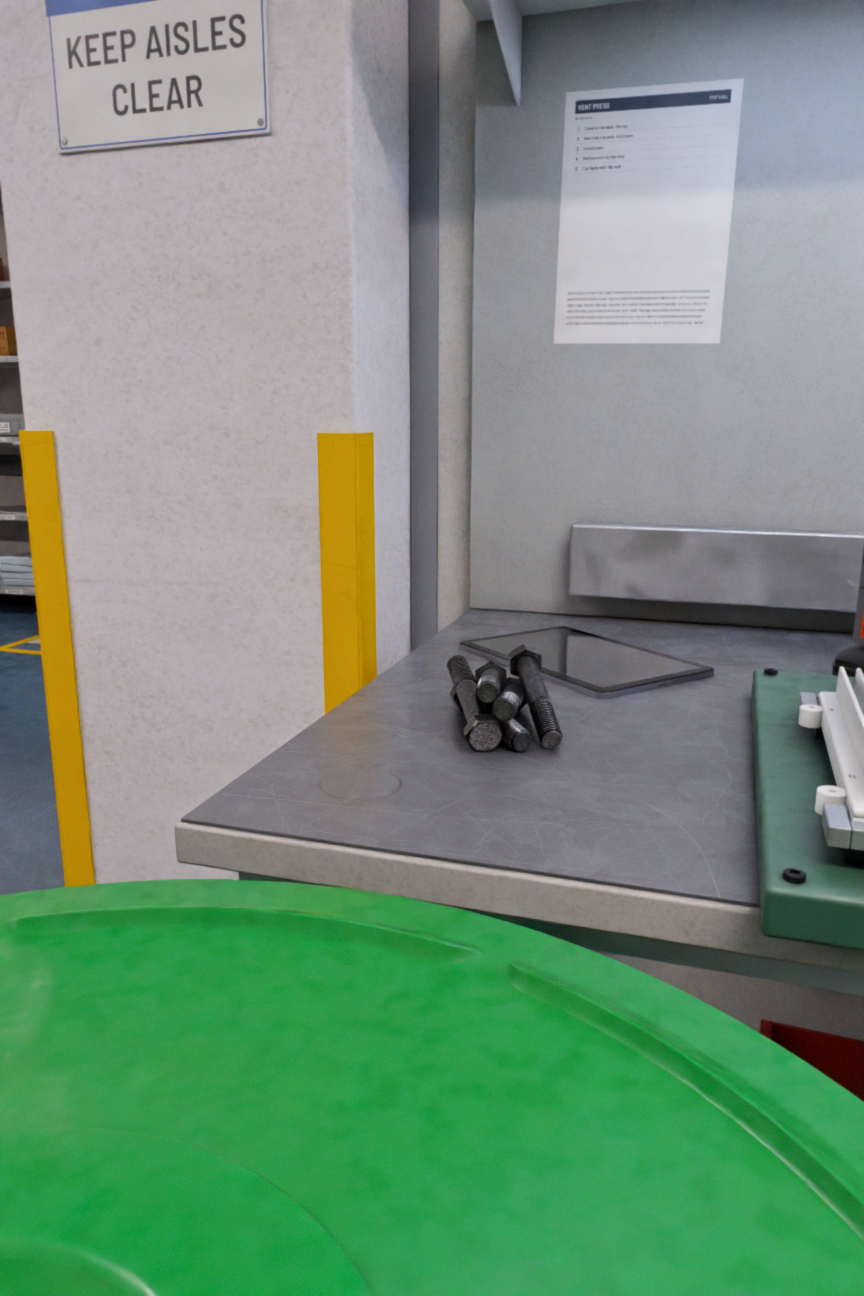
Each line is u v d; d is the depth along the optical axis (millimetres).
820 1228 315
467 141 1239
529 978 441
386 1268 300
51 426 1298
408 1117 364
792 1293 291
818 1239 310
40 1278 287
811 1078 386
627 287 1194
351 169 1096
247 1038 410
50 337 1266
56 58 1167
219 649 1298
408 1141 352
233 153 1131
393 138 1208
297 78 1088
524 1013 427
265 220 1138
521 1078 385
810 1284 294
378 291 1199
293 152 1109
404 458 1340
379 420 1236
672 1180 334
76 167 1197
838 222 1108
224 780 1346
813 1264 301
